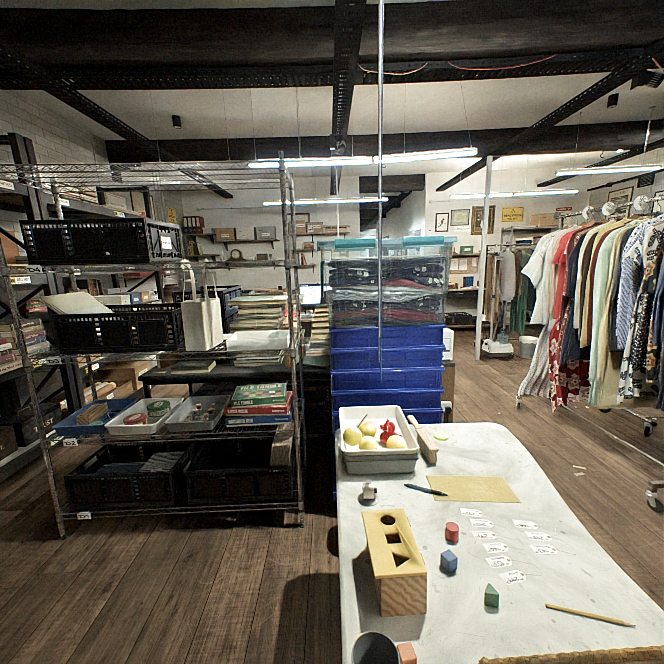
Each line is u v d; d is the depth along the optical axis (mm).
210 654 1391
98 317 1767
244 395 1966
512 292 5118
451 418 2609
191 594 1635
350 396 1924
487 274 5468
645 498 2177
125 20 2277
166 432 3178
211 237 6879
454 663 674
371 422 1536
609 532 1923
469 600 790
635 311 2110
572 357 2720
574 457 2607
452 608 773
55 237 1696
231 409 1930
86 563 1832
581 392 2948
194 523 2065
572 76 3314
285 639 1430
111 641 1458
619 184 6198
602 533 1917
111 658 1399
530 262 2970
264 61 2348
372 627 739
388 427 1332
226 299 2584
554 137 4587
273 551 1847
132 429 1880
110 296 3782
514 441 1434
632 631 728
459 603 784
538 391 3256
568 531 975
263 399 1927
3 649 1460
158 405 2111
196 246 6777
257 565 1768
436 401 1933
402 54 2329
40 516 2189
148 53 2314
